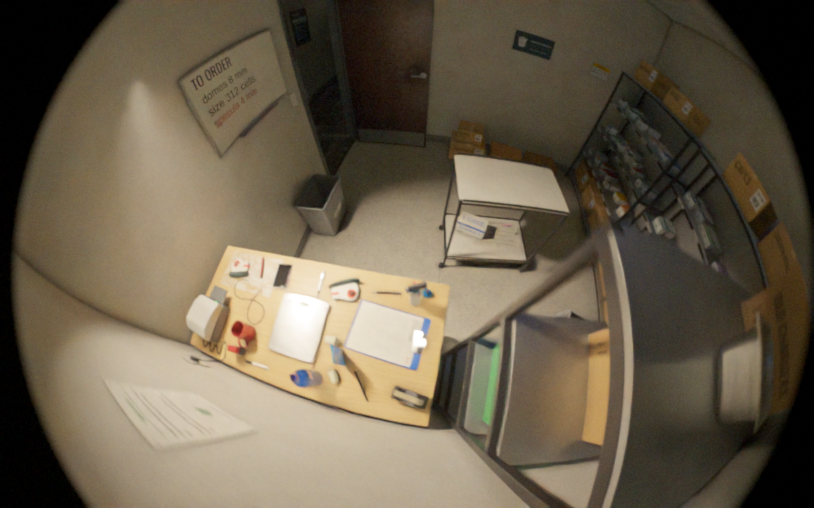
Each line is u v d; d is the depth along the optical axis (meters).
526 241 2.256
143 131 0.432
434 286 1.073
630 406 0.142
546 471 0.394
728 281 0.200
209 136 0.818
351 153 2.789
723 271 0.602
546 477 0.357
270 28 0.794
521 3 1.071
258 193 1.389
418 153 2.786
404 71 1.918
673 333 0.168
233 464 0.210
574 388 0.493
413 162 2.706
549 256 2.190
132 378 0.231
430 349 0.955
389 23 1.423
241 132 1.038
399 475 0.365
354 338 0.964
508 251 1.969
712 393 0.123
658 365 0.155
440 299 1.047
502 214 2.392
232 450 0.248
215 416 0.331
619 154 1.626
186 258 0.891
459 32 1.539
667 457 0.106
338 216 2.190
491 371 0.847
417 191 2.497
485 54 1.709
